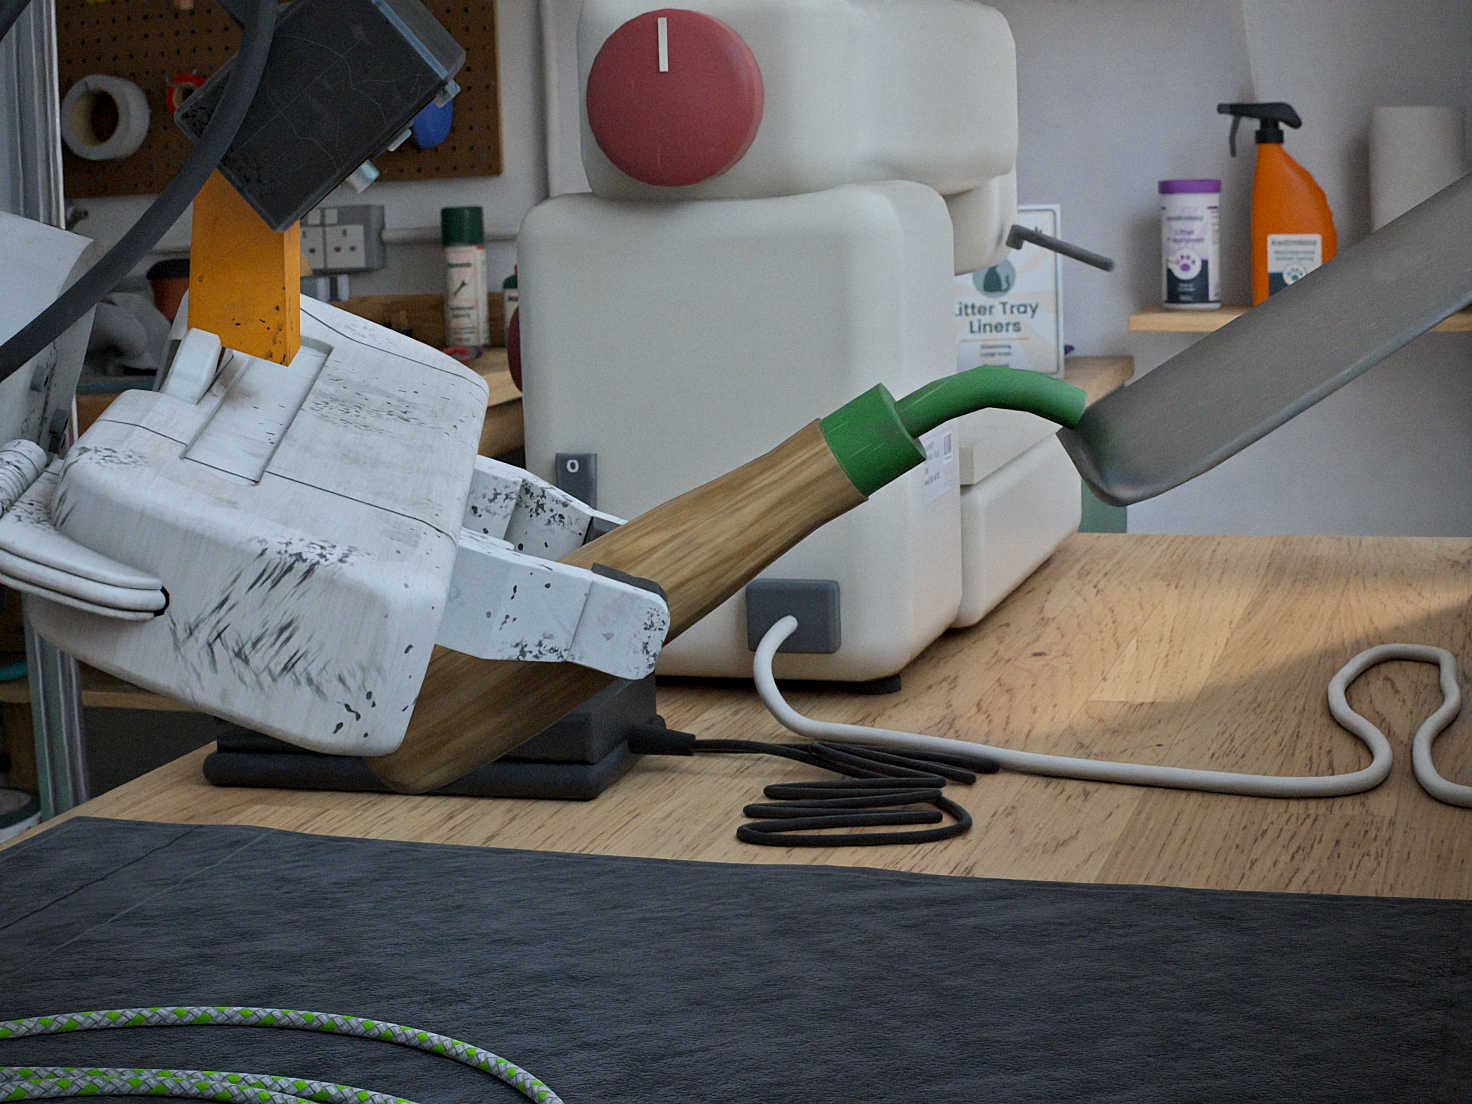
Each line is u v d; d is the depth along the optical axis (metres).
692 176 0.915
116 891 0.725
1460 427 2.838
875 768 0.824
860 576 0.943
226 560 0.418
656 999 0.619
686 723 0.933
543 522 0.549
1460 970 0.609
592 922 0.684
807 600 0.938
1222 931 0.652
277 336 0.496
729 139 0.908
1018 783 0.825
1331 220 2.757
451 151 3.148
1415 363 2.843
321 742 0.426
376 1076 0.570
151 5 3.250
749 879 0.718
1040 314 2.652
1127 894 0.688
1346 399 2.875
